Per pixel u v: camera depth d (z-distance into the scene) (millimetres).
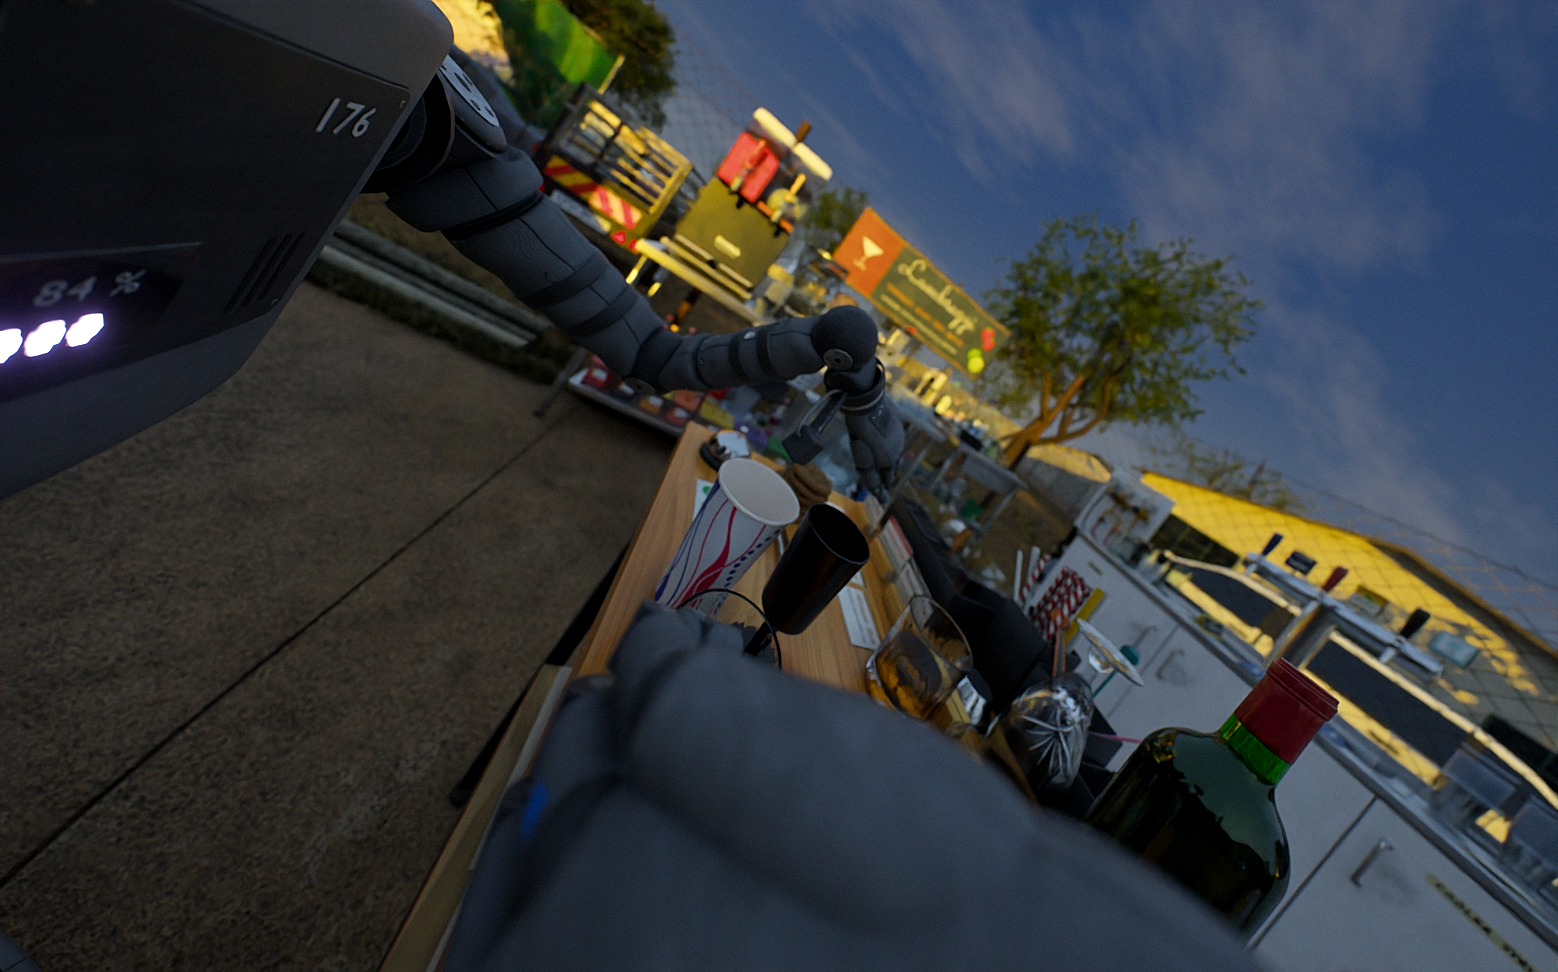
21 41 72
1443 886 905
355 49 130
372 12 128
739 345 359
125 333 118
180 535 709
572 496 1280
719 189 1618
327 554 804
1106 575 1729
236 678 618
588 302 333
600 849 53
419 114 204
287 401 1010
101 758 504
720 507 313
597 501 1324
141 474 744
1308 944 988
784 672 67
